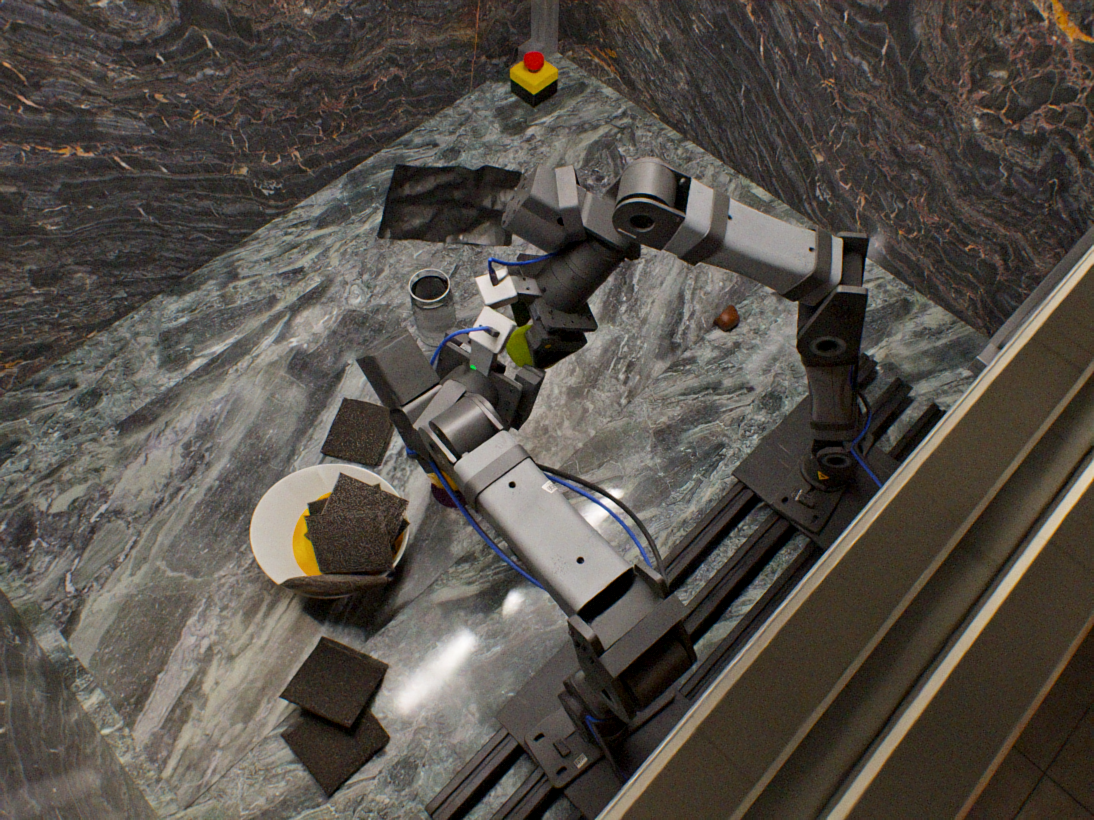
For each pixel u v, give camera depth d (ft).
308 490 3.707
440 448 2.304
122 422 4.100
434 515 3.870
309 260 4.622
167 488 3.928
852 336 2.721
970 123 3.702
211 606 3.652
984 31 3.405
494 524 2.256
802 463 3.833
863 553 0.480
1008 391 0.535
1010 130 3.589
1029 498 0.530
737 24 4.286
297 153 4.569
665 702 3.329
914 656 0.481
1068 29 3.175
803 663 0.449
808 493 3.798
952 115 3.740
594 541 2.148
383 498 3.503
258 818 3.249
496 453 2.293
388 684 3.501
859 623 0.460
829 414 3.241
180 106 3.857
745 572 3.652
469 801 3.283
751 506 3.913
